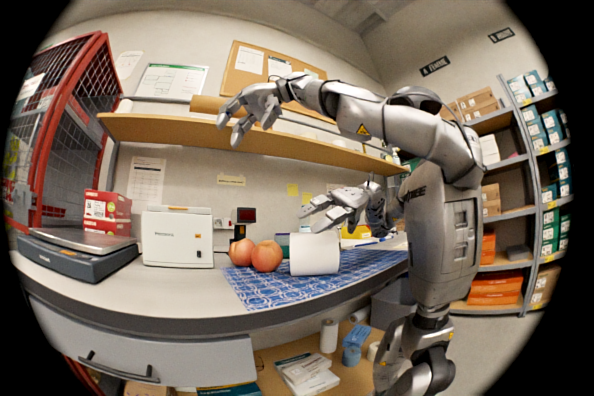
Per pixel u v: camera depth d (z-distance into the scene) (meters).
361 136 0.249
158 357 0.140
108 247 0.224
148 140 0.710
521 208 0.520
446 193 0.213
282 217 1.084
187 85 0.910
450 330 0.174
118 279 0.208
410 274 0.312
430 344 0.181
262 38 1.287
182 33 0.923
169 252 0.377
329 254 0.349
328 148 0.967
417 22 1.409
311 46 1.593
